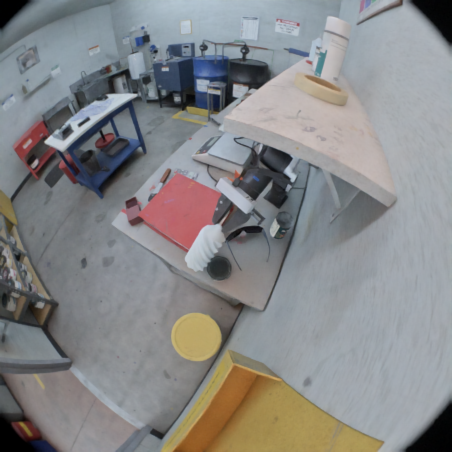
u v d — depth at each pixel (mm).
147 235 689
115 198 1905
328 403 87
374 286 131
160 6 1459
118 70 2606
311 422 80
